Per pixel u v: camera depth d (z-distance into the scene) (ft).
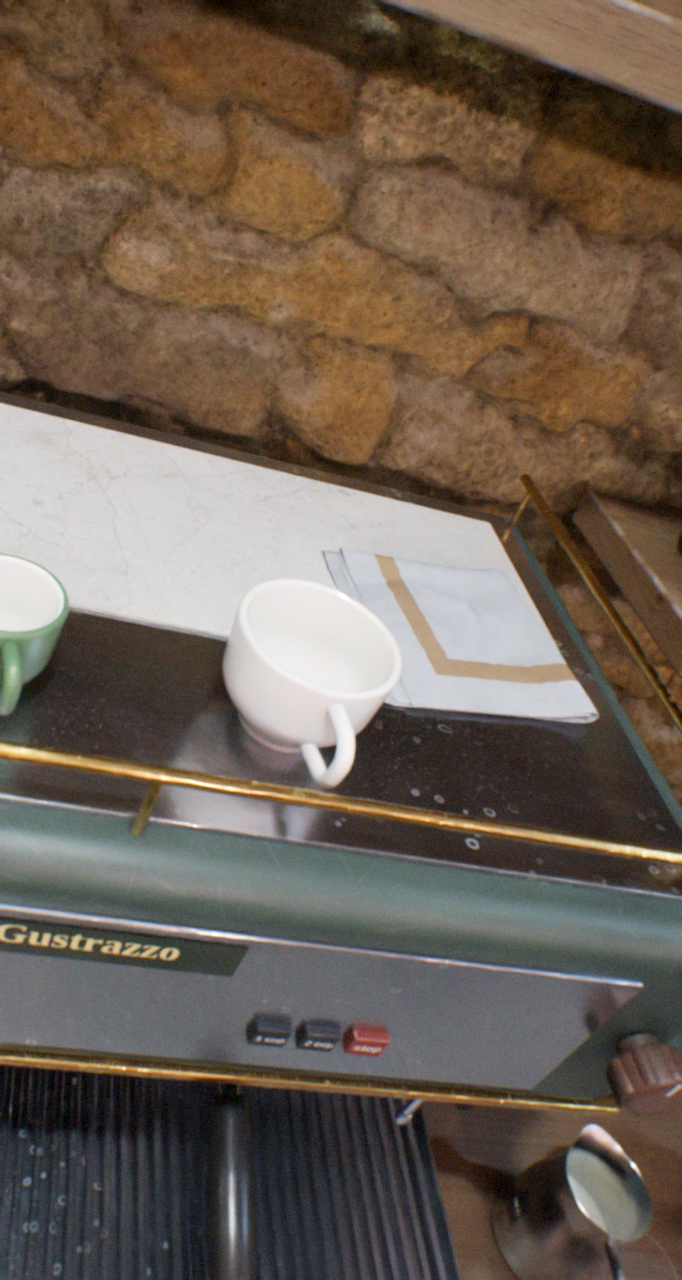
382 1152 2.406
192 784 1.343
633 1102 1.672
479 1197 2.717
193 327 2.596
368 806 1.407
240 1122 1.921
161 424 2.772
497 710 1.896
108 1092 2.310
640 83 1.492
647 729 3.661
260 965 1.495
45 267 2.495
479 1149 2.830
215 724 1.633
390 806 1.418
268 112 2.288
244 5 2.175
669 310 2.625
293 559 2.123
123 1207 2.123
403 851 1.534
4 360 2.642
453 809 1.648
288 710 1.490
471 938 1.517
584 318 2.633
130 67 2.224
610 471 2.971
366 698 1.476
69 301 2.530
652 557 2.583
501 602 2.205
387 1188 2.436
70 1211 2.085
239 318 2.632
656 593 2.467
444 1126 2.854
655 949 1.590
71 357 2.626
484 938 1.521
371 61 2.260
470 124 2.330
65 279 2.529
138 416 2.785
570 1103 1.908
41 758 1.293
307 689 1.452
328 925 1.464
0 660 1.412
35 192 2.319
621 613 3.329
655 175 2.477
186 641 1.788
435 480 2.910
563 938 1.549
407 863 1.534
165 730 1.585
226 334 2.616
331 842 1.501
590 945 1.561
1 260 2.473
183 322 2.603
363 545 2.270
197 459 2.356
